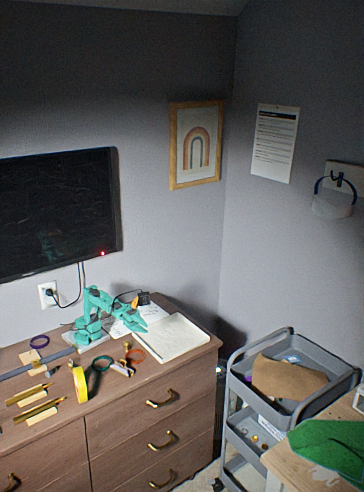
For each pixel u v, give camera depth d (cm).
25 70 133.1
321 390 147.5
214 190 200.4
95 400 137.0
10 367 151.5
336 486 117.2
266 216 187.0
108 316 180.5
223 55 175.8
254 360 173.8
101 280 179.4
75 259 160.1
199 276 216.2
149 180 175.7
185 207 193.2
